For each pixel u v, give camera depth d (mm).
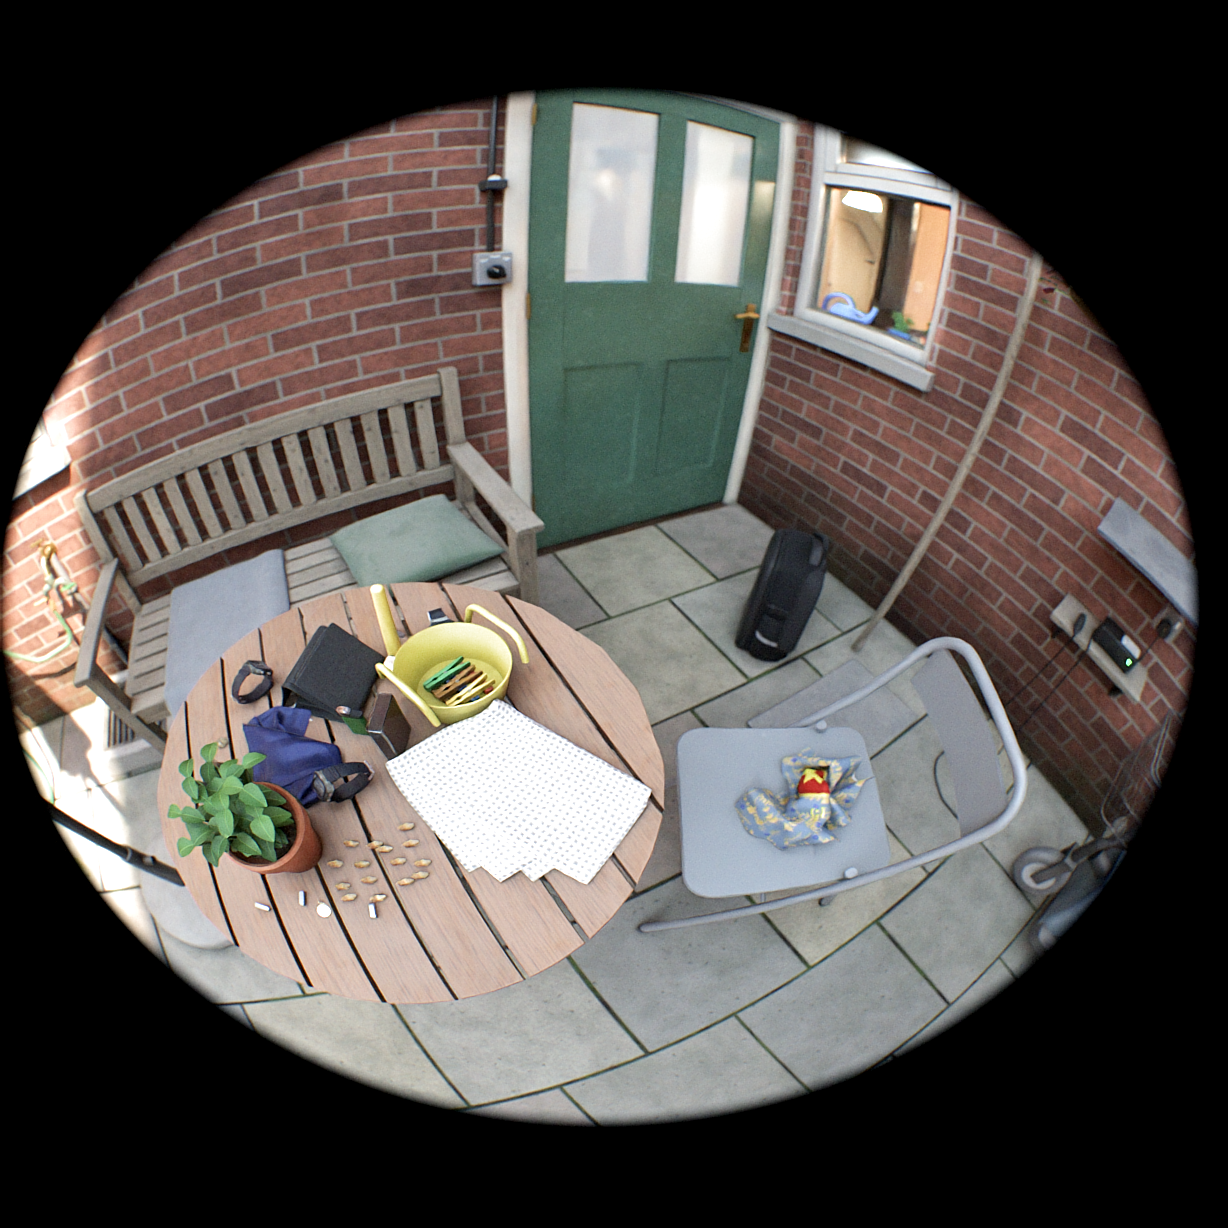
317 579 1273
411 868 502
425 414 1333
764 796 786
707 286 1452
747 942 984
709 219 1244
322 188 707
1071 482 962
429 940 436
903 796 1275
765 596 1491
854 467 1691
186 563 1198
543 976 915
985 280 868
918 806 1245
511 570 1304
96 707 1199
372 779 585
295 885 460
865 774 878
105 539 987
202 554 1215
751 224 1291
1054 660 1183
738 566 2015
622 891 499
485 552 1277
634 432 1825
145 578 1136
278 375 1067
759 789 807
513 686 707
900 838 1173
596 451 1817
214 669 688
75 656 1166
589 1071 705
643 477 2007
